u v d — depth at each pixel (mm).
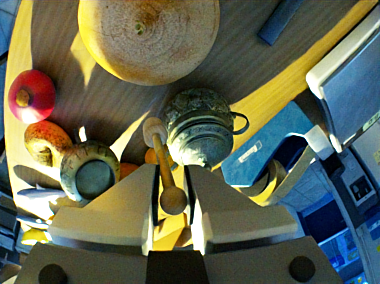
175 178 435
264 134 331
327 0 169
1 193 1481
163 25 113
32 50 183
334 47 224
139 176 80
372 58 181
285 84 277
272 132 316
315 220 3562
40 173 375
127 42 119
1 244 1225
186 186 84
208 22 127
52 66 209
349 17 181
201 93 230
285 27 207
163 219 614
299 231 2842
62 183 241
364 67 195
